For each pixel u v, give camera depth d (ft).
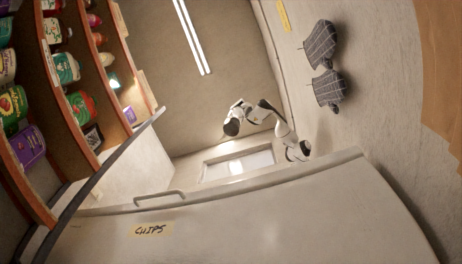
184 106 7.806
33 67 1.593
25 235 1.244
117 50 3.815
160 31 6.265
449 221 0.458
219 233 1.417
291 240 1.143
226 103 7.717
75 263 1.335
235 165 7.063
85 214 2.280
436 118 0.515
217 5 5.810
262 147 7.351
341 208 1.189
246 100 7.635
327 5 1.419
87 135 2.503
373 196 1.124
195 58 6.653
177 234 1.530
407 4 0.487
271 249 1.138
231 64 6.944
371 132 1.528
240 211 1.566
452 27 0.203
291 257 1.026
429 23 0.356
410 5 0.468
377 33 0.928
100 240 1.667
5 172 1.099
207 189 1.977
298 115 4.970
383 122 1.269
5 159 0.820
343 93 1.703
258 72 7.066
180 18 5.781
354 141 1.986
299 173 1.702
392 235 0.784
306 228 1.180
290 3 2.343
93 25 2.931
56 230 1.292
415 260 0.531
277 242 1.172
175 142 8.655
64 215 1.504
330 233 1.058
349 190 1.292
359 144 1.864
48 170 2.313
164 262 1.269
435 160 0.659
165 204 1.968
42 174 2.139
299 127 5.317
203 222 1.582
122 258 1.373
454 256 0.294
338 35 1.521
